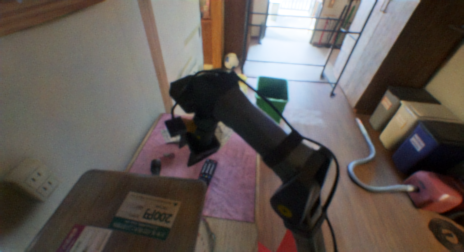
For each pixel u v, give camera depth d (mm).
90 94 523
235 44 2843
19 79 356
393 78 1958
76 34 461
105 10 541
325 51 3665
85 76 500
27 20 343
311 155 292
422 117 1581
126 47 651
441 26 1608
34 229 415
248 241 557
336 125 2121
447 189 1350
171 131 381
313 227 337
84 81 499
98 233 310
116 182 376
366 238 1296
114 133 640
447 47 1711
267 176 1602
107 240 304
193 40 1501
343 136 2001
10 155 356
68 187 487
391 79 1968
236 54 2945
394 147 1855
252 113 316
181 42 1250
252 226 587
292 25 4779
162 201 354
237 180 698
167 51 1056
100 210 337
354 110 2317
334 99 2492
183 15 1231
